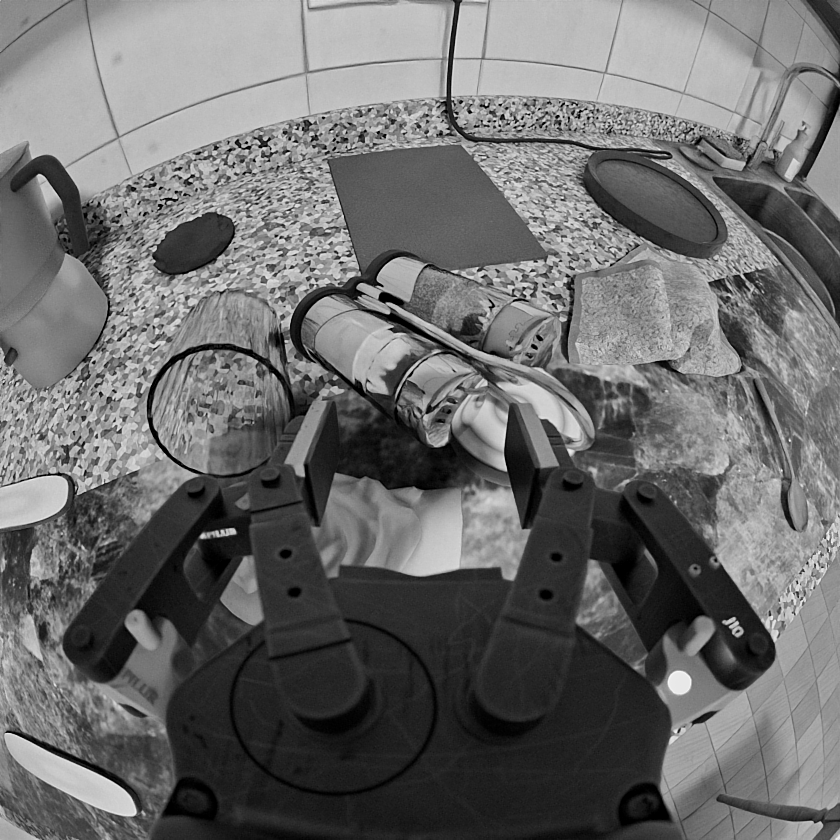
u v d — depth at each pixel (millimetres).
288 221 328
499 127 427
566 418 205
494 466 187
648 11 281
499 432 198
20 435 224
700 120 492
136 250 315
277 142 347
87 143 240
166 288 290
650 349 244
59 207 276
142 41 182
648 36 325
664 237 331
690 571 69
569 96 419
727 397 265
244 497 97
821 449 249
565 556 70
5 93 114
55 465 217
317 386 253
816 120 479
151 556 72
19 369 216
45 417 232
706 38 314
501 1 273
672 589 72
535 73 377
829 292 509
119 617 58
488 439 196
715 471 237
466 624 65
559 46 341
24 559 181
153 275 298
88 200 289
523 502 114
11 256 152
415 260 236
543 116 426
